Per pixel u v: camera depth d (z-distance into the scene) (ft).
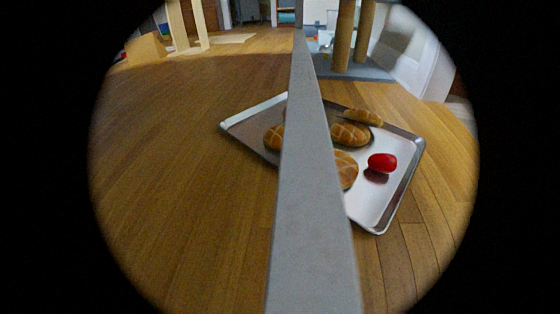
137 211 1.116
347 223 0.304
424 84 2.157
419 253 0.875
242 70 3.338
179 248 0.944
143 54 4.843
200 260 0.899
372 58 3.917
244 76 3.052
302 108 0.613
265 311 0.213
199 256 0.915
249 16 11.170
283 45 5.193
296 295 0.226
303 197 0.345
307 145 0.463
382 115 1.965
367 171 1.340
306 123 0.541
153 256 0.900
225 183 1.294
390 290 0.759
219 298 0.767
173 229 1.029
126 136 1.816
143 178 1.343
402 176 1.289
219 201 1.180
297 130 0.515
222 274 0.850
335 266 0.252
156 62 4.685
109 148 1.667
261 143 1.627
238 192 1.232
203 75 3.242
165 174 1.372
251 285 0.814
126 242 0.946
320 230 0.296
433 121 1.880
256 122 1.898
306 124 0.537
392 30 2.979
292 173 0.392
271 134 1.542
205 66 3.740
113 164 1.476
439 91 2.161
